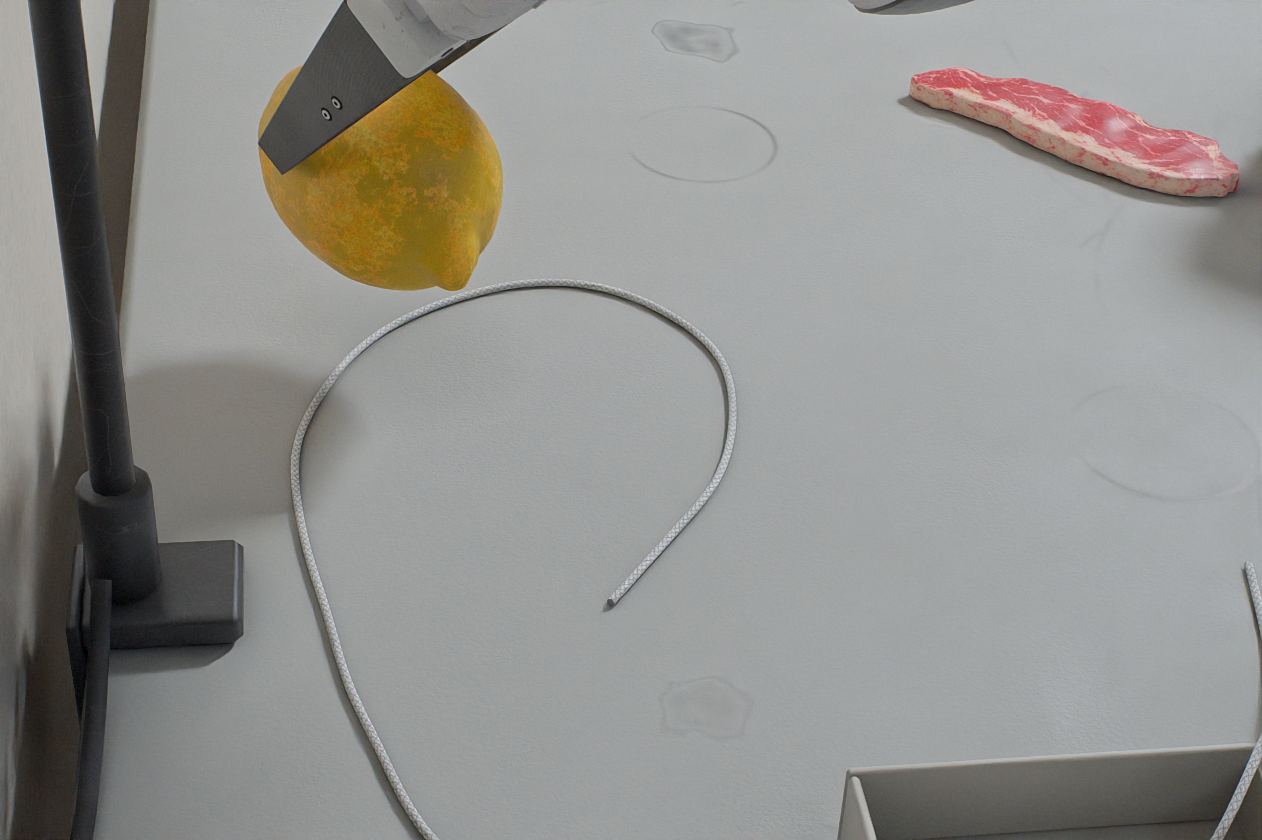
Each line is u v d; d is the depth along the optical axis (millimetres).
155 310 817
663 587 708
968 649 691
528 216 879
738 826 629
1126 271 866
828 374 803
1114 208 902
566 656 681
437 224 731
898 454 768
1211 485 761
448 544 720
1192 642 698
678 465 758
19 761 669
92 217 599
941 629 698
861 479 756
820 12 1029
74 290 612
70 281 610
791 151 928
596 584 708
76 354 626
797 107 957
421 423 770
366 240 731
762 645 689
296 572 706
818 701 670
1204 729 668
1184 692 680
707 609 701
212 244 854
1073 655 691
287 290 831
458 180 733
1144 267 869
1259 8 1051
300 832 620
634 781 641
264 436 761
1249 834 624
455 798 633
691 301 837
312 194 732
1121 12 1042
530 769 643
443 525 728
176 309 818
